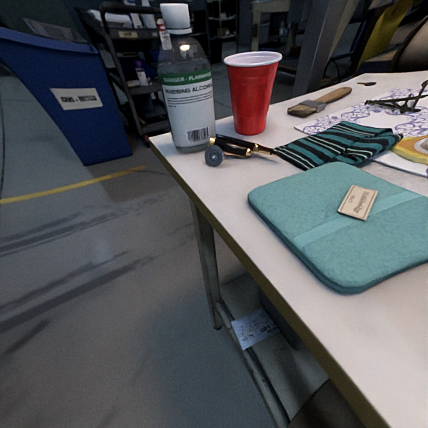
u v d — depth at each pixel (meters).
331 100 0.552
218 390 0.869
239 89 0.400
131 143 2.478
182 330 1.019
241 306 0.825
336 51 5.104
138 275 1.239
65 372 0.962
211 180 0.345
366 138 0.371
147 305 1.112
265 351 0.721
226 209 0.293
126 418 0.852
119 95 3.790
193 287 1.167
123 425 0.845
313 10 0.689
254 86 0.390
